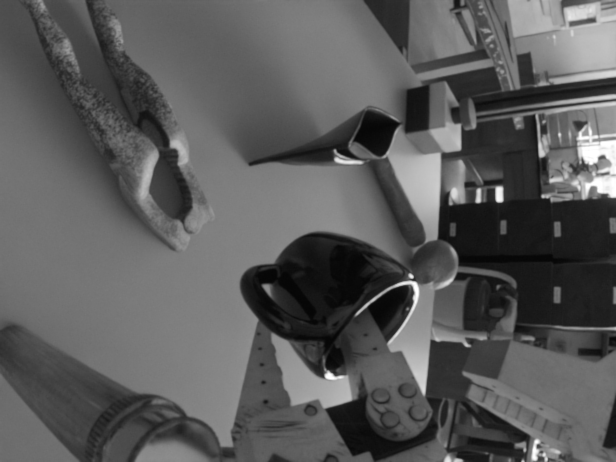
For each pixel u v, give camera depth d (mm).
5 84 139
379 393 128
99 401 76
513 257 1974
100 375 92
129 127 165
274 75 286
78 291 168
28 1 130
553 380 127
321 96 336
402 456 117
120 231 187
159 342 202
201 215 216
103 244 179
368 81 410
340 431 125
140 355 192
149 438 62
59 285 161
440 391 2056
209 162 235
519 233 1927
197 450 70
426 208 538
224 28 245
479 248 2040
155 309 202
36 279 152
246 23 262
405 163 482
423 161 536
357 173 382
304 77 316
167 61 210
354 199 375
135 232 194
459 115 470
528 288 1771
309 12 325
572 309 1623
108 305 180
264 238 273
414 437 122
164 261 208
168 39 210
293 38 306
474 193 3951
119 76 174
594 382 122
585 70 4903
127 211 190
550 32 4380
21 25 142
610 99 450
